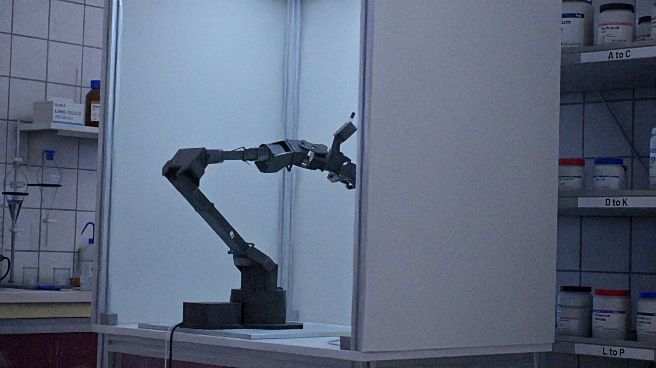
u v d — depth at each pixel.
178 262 3.237
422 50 2.586
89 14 4.848
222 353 2.758
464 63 2.679
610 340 2.937
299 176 3.476
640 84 3.354
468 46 2.689
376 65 2.491
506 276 2.767
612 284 3.453
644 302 2.937
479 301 2.701
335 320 3.352
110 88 3.064
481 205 2.711
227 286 3.348
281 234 3.469
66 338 4.011
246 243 2.913
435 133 2.610
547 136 2.880
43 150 4.697
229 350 2.730
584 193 3.006
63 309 3.983
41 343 3.946
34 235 4.663
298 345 2.577
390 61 2.519
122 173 3.121
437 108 2.616
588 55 3.021
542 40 2.872
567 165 3.114
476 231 2.698
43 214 4.691
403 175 2.540
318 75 3.449
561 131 3.590
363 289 2.465
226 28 3.360
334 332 2.862
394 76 2.527
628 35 3.058
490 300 2.727
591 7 3.164
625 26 3.056
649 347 2.870
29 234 4.648
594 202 2.986
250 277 2.957
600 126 3.507
